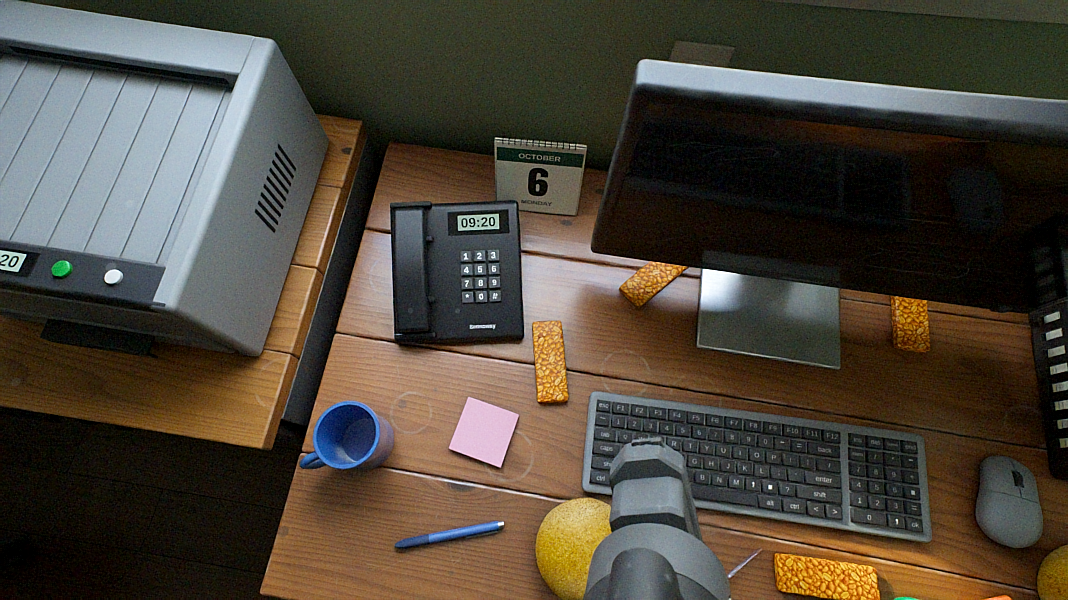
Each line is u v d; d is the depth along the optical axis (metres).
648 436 0.788
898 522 0.745
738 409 0.815
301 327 0.824
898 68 0.700
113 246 0.653
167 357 0.806
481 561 0.757
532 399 0.825
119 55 0.706
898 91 0.461
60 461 1.546
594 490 0.771
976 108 0.454
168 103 0.715
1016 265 0.632
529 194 0.892
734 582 0.744
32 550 1.476
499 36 0.754
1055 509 0.767
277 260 0.796
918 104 0.457
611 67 0.772
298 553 0.765
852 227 0.612
